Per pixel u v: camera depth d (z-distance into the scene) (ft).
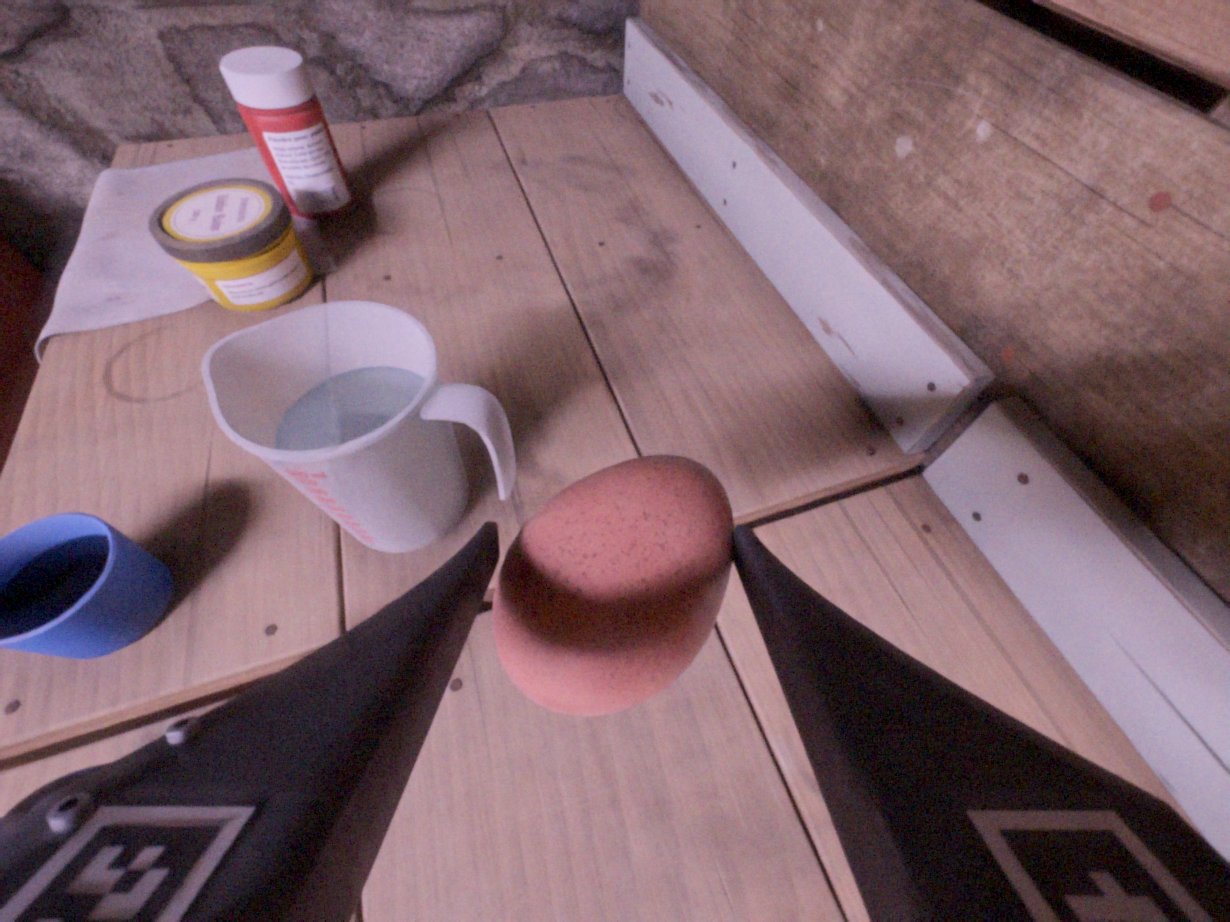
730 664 0.932
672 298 1.487
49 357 1.260
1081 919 0.169
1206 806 0.798
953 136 0.993
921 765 0.222
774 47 1.397
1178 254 0.730
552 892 0.744
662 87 1.875
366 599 0.966
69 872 0.176
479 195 1.740
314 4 1.793
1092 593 0.879
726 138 1.571
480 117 2.050
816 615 0.327
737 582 1.017
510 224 1.655
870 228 1.244
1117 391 0.844
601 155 1.925
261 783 0.209
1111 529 0.826
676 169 1.893
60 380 1.222
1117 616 0.850
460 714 0.866
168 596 0.937
